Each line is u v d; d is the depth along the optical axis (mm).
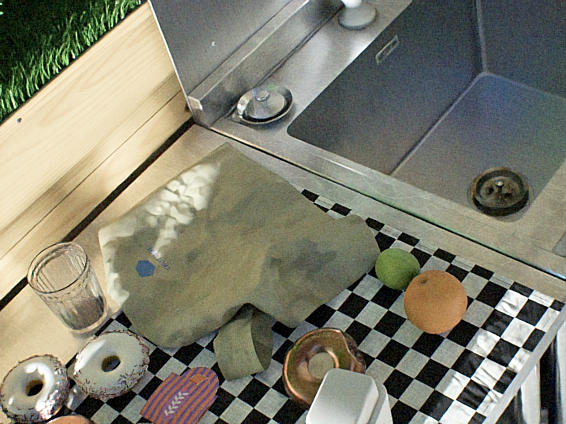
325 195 1256
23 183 1227
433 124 1715
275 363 1091
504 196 1567
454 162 1647
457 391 1014
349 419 875
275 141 1348
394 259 1092
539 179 1578
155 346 1145
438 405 1007
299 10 1470
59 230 1308
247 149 1350
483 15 1688
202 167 1288
